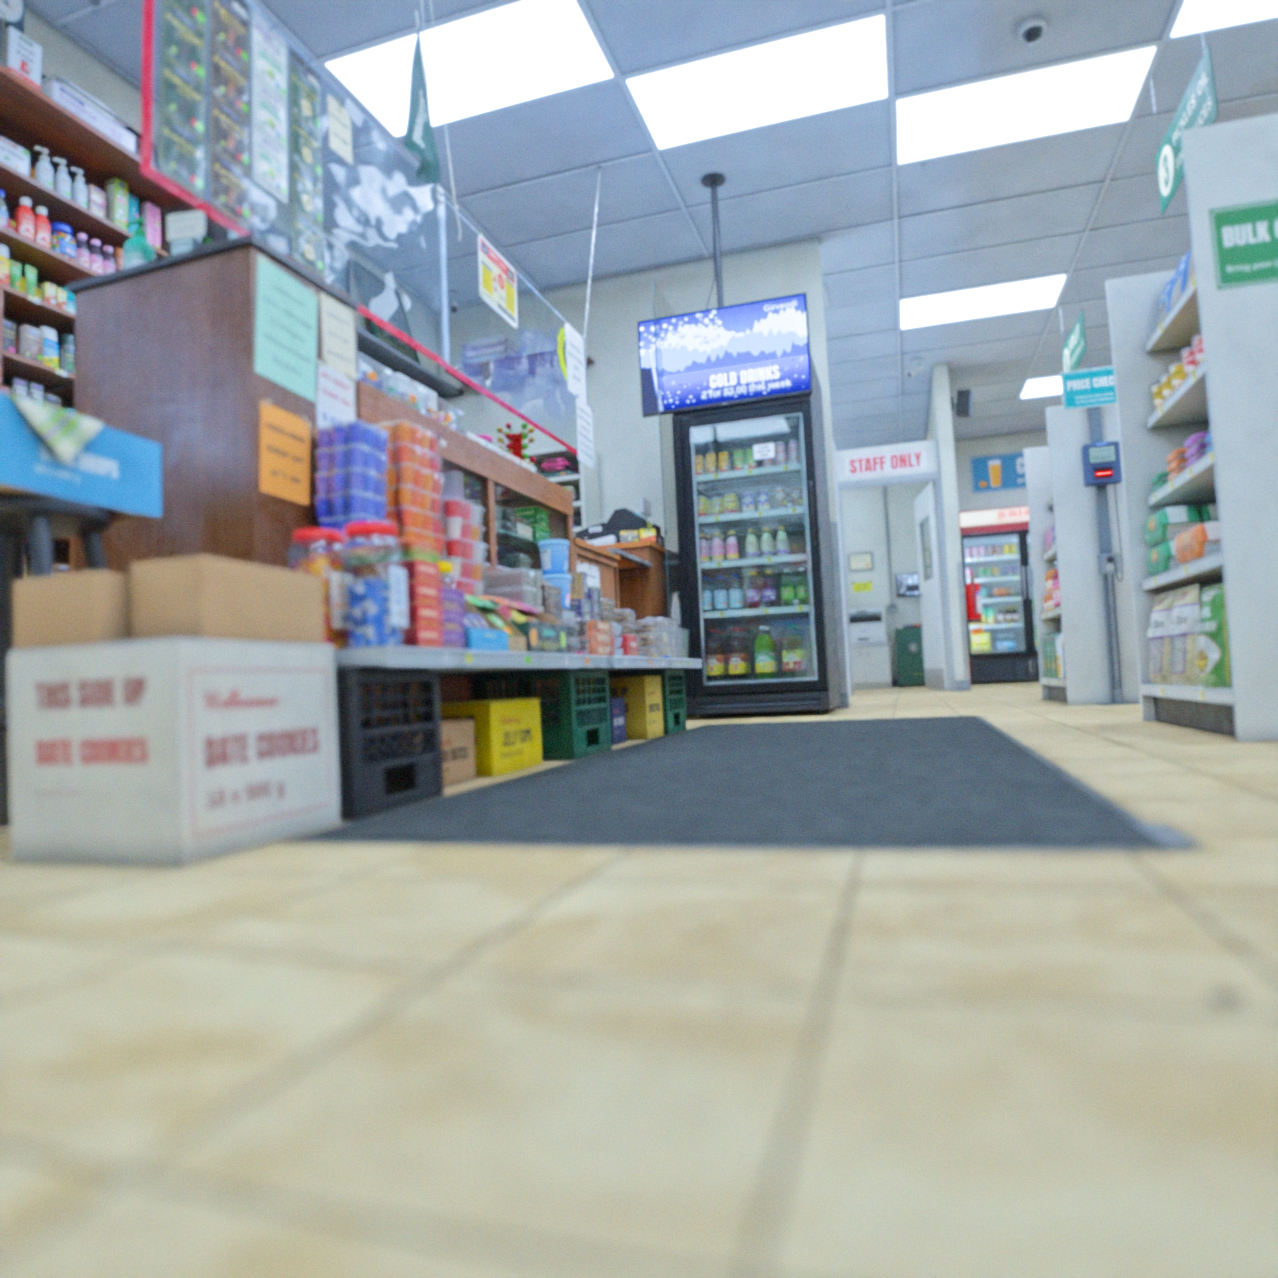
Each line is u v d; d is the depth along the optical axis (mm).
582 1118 442
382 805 1623
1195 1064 460
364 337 5093
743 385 4646
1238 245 2142
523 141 4356
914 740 2625
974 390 8692
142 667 1202
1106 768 1751
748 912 821
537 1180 387
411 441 2178
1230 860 913
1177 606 2618
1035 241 5619
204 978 692
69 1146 428
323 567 1653
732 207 5085
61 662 1246
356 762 1551
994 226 5421
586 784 1897
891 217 5271
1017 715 3699
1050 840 1049
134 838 1197
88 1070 520
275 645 1392
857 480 8296
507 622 2227
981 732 2800
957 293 6380
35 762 1256
